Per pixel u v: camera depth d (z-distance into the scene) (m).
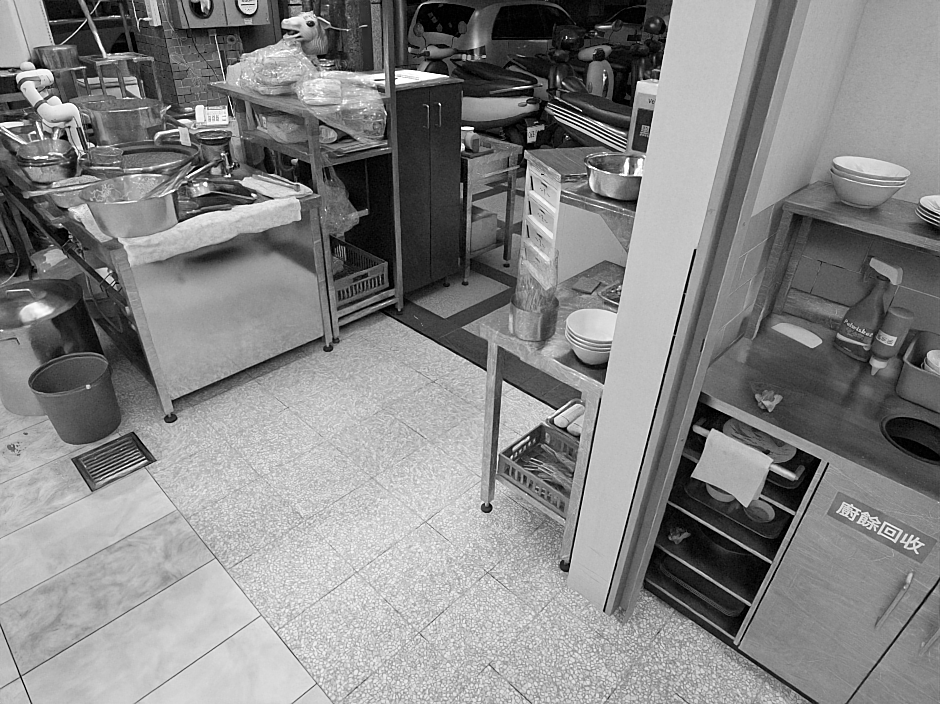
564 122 5.039
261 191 2.643
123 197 2.343
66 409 2.312
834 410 1.389
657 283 1.288
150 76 4.505
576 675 1.692
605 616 1.854
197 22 4.087
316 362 2.994
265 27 4.624
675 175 1.166
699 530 1.809
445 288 3.723
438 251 3.491
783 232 1.482
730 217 1.177
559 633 1.801
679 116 1.116
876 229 1.324
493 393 1.894
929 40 1.329
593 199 1.357
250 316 2.662
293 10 4.642
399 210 3.101
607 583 1.798
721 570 1.687
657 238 1.247
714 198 1.129
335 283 3.061
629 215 1.307
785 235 1.481
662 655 1.749
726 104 1.049
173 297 2.364
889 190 1.350
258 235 2.531
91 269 2.543
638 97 1.394
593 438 1.668
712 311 1.282
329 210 2.860
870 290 1.619
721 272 1.234
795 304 1.763
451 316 3.427
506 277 3.882
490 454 2.034
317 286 2.870
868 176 1.342
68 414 2.327
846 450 1.270
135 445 2.441
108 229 2.150
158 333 2.377
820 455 1.285
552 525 2.159
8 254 3.560
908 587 1.225
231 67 4.450
